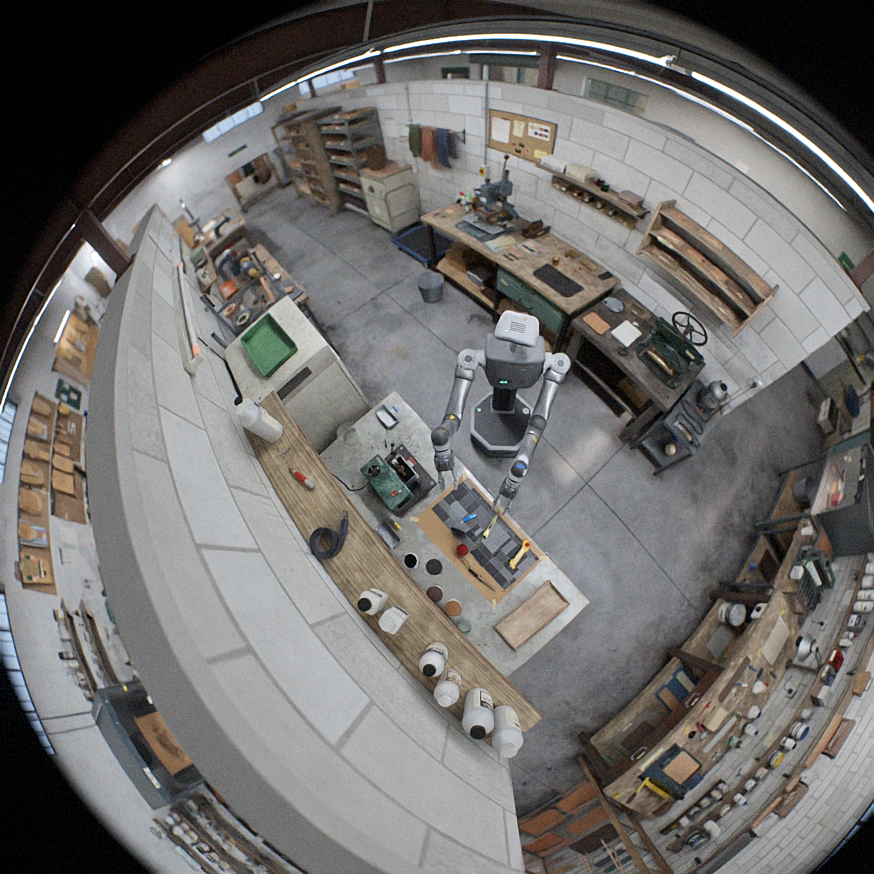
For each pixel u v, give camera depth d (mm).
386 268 3098
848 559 1407
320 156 2377
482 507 1628
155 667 225
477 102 1221
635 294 2036
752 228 891
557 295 1955
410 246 2975
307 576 785
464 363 1467
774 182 1486
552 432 2638
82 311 1615
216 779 190
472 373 1489
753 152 1319
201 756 198
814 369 2843
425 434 1716
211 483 610
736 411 2734
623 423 2667
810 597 1521
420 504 1633
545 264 2021
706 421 2001
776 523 2139
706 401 1962
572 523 2473
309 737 346
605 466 2577
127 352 400
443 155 1853
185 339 783
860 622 875
